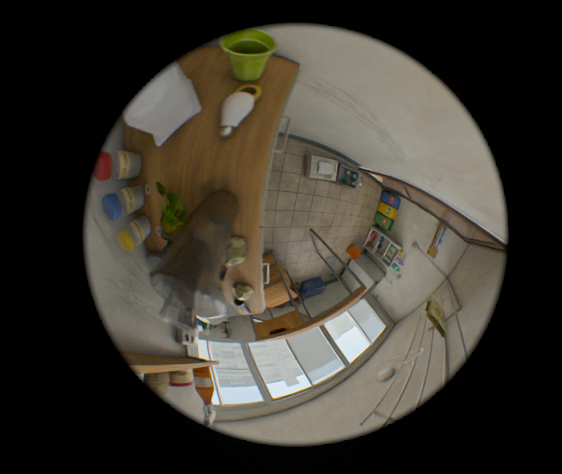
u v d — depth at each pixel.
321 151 0.950
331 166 0.966
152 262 0.108
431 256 0.710
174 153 0.066
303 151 0.899
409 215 1.307
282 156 0.867
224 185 0.174
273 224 1.220
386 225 1.697
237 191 0.193
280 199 1.103
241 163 0.166
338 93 0.104
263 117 0.118
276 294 1.120
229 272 0.284
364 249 2.509
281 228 1.284
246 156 0.161
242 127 0.118
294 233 1.390
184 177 0.115
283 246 1.430
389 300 1.580
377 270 1.958
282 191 1.066
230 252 0.213
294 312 0.749
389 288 1.680
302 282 2.036
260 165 0.184
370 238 2.239
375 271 1.925
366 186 1.449
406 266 1.360
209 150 0.116
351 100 0.118
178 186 0.115
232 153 0.145
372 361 0.465
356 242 2.123
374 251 2.077
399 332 0.676
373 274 1.837
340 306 0.672
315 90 0.115
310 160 0.904
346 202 1.455
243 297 0.301
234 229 0.231
